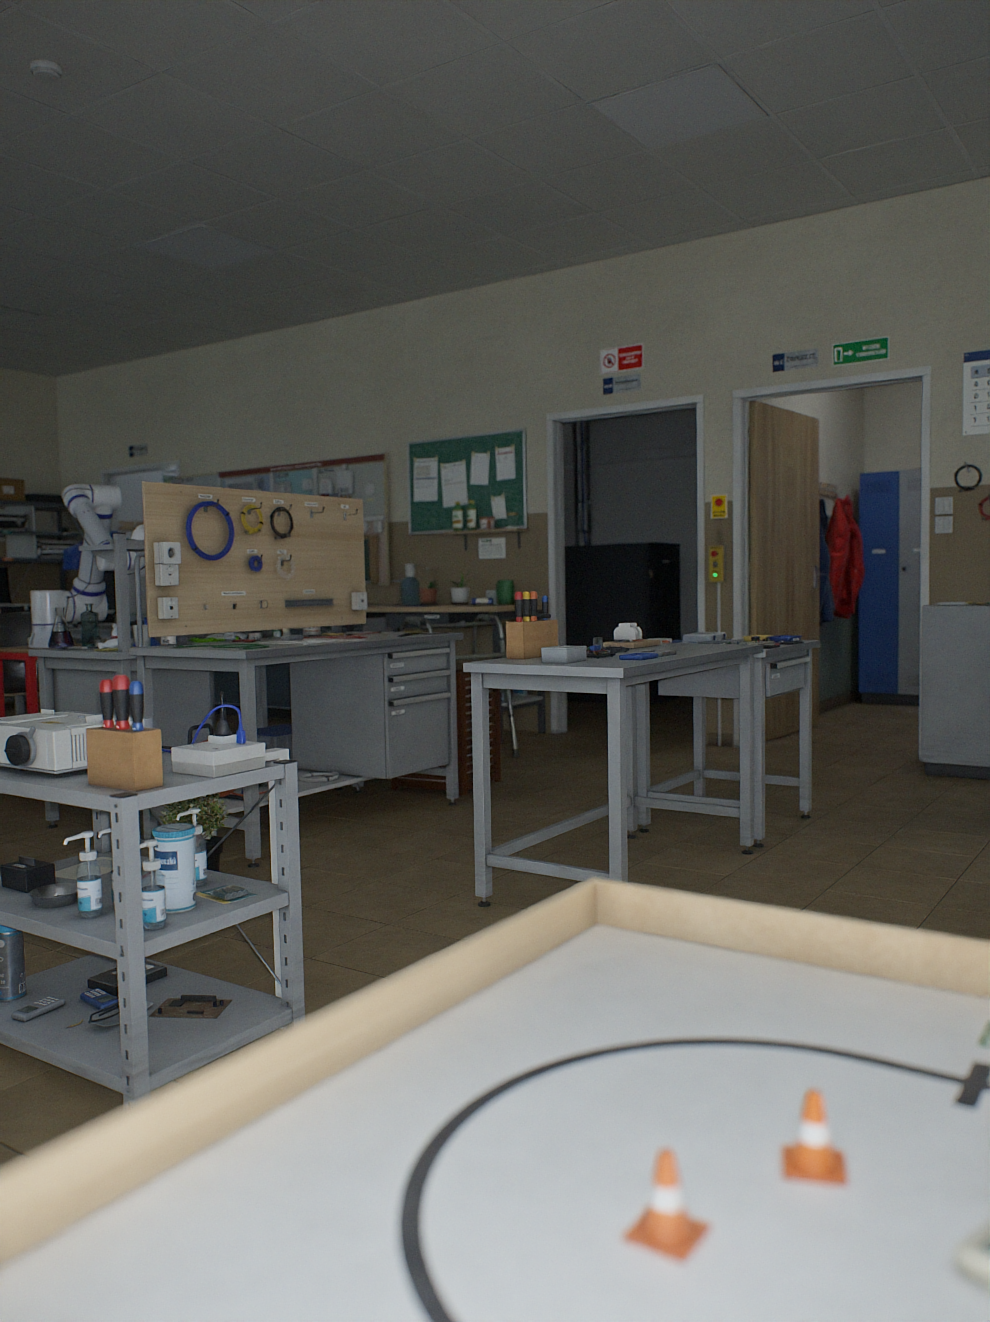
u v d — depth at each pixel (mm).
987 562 5422
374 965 2772
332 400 7884
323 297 7286
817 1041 1043
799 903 3231
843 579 7664
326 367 7897
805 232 5834
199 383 8698
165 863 2140
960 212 5387
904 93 4371
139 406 9149
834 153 4976
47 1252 733
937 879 3458
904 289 5563
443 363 7285
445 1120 903
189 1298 683
